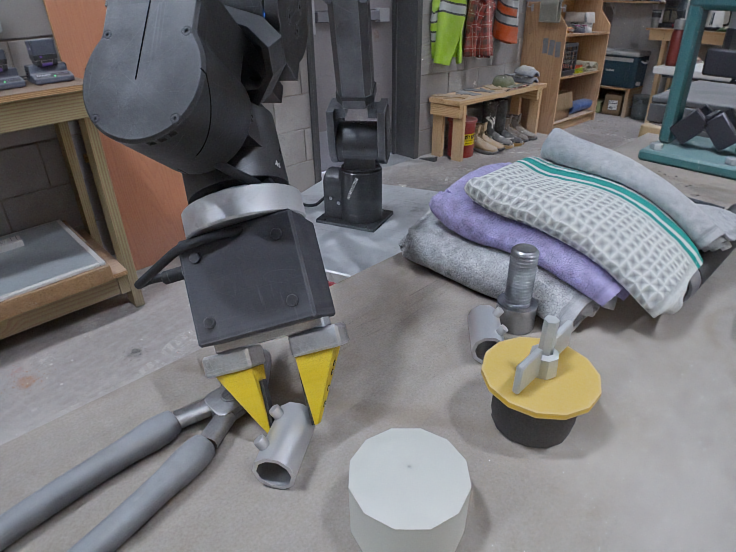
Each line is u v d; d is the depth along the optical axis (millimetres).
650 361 330
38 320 1699
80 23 1887
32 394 1505
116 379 1570
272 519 233
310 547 220
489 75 4063
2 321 1613
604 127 4650
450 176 3348
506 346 288
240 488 248
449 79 3713
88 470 241
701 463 254
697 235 375
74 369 1614
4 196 1948
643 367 325
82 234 2141
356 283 431
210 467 260
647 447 265
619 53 4866
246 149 257
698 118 718
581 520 228
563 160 448
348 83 619
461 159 3650
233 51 232
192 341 1749
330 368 261
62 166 2069
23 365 1632
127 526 217
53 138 2014
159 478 236
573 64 4298
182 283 2118
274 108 2728
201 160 230
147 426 265
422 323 376
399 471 211
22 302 1569
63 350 1706
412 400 303
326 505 239
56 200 2098
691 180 669
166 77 196
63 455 266
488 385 261
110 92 199
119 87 199
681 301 340
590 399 248
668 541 216
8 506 236
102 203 1772
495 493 243
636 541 217
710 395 299
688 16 692
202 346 254
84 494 242
